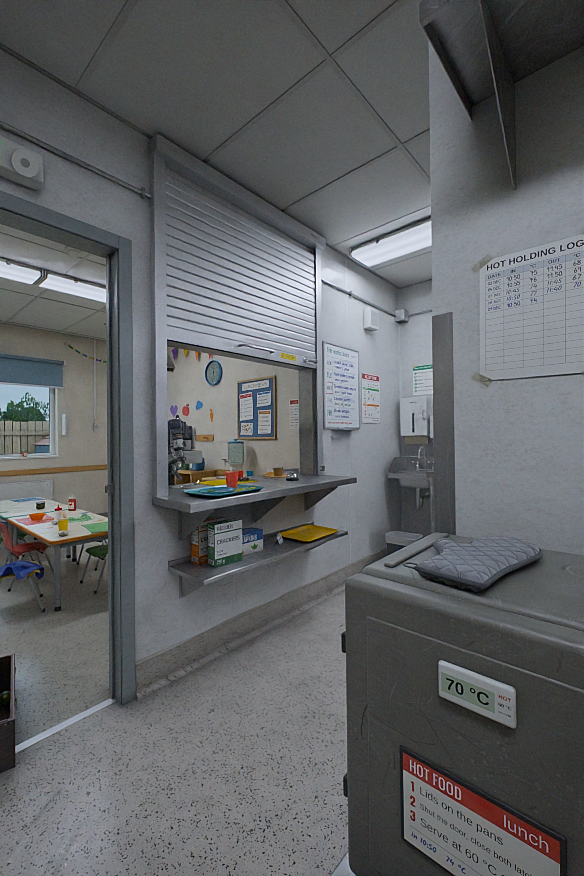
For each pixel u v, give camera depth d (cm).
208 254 208.3
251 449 426.6
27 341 501.3
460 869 48.2
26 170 139.4
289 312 256.8
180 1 128.7
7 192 144.1
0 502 427.4
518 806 44.2
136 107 169.8
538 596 51.9
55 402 531.2
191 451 273.1
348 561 310.7
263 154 199.2
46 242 285.5
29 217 148.8
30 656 212.4
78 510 374.4
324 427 286.8
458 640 48.9
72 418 540.1
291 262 259.0
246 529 217.1
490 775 46.2
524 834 43.5
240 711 168.0
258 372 418.8
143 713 167.5
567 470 79.6
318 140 190.2
